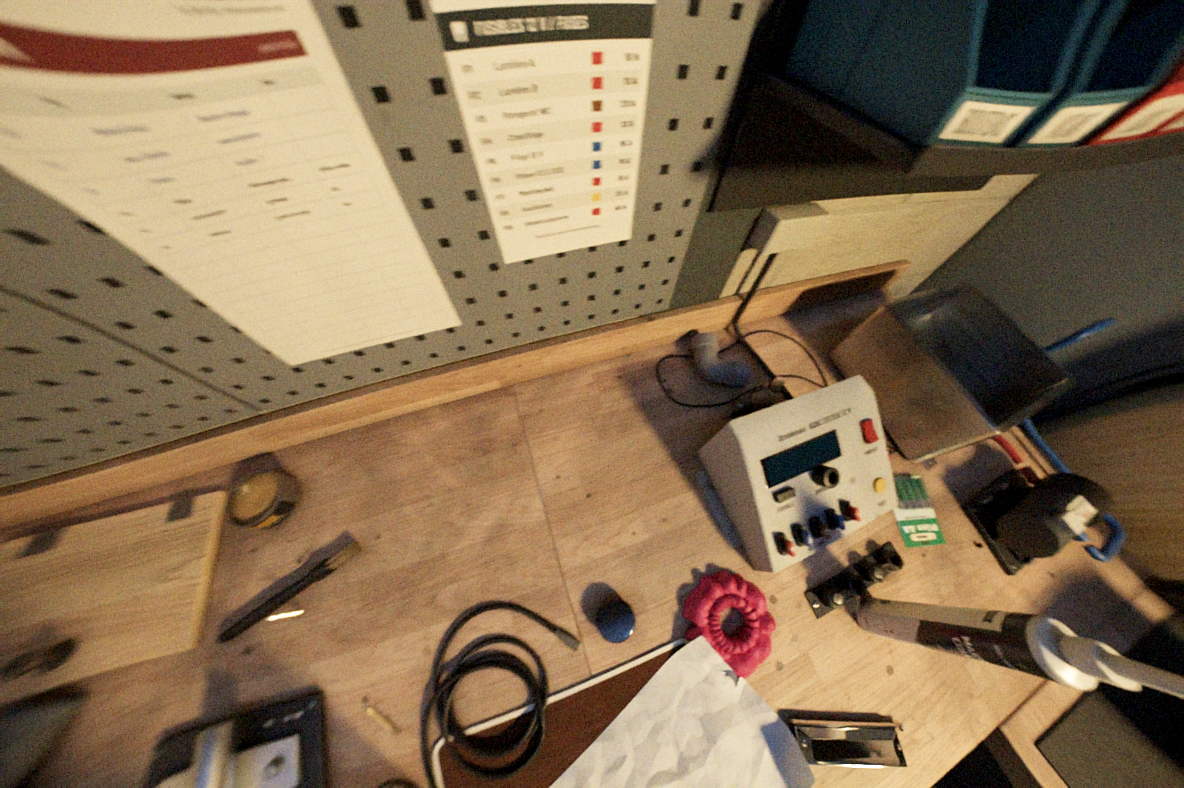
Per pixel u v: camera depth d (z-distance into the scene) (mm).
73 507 387
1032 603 370
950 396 392
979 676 329
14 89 125
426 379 440
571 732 309
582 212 300
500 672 337
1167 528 461
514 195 264
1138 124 208
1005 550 398
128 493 408
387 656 338
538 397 519
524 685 332
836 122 195
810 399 384
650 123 247
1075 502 351
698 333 590
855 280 613
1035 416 620
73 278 186
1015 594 377
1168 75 182
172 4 119
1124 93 172
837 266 578
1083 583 382
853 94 189
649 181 294
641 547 411
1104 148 204
